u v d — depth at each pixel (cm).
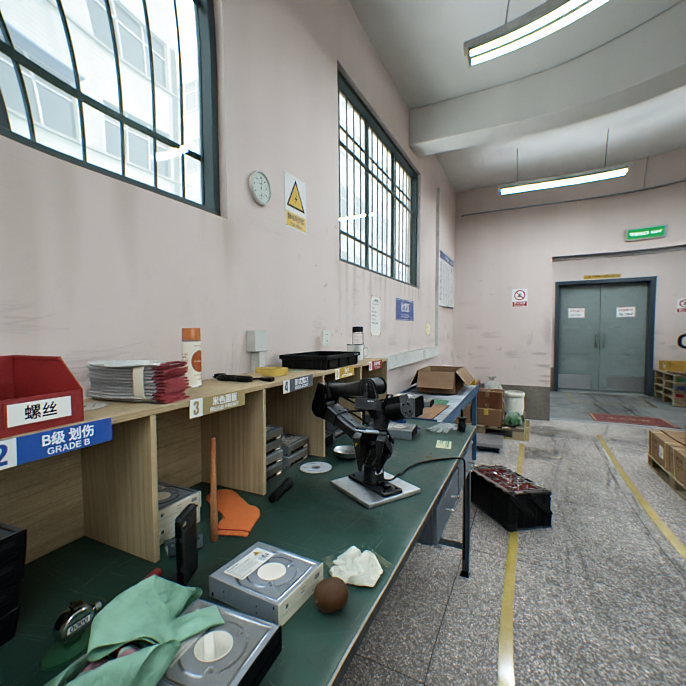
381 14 259.9
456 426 204.4
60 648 65.3
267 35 174.5
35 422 66.5
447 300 551.1
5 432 63.0
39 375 79.5
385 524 102.8
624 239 502.9
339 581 72.1
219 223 149.2
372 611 71.6
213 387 115.4
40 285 95.4
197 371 116.2
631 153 475.8
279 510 111.3
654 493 311.4
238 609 72.0
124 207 114.7
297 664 60.0
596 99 305.1
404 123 358.9
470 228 588.9
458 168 508.7
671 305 727.7
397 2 252.1
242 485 125.3
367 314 285.6
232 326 155.8
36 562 88.7
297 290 198.7
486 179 546.8
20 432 64.8
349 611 71.1
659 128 429.1
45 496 90.7
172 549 88.5
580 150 458.9
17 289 91.2
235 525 102.0
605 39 300.8
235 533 98.0
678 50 289.7
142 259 120.2
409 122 371.2
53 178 97.7
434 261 478.5
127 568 84.9
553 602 187.7
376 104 295.1
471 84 332.7
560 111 315.7
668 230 484.6
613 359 782.9
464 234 593.2
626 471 355.6
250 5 164.3
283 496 120.5
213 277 146.5
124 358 115.4
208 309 144.4
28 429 65.8
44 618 72.6
